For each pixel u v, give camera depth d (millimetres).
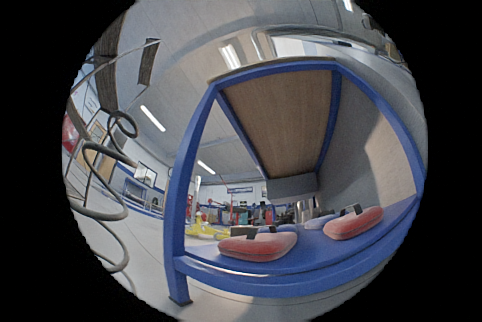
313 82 476
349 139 474
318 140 868
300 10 837
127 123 3436
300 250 178
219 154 6016
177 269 101
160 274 117
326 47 323
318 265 80
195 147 307
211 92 437
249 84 535
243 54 2246
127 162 116
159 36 1255
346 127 485
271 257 142
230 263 138
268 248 158
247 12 1157
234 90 566
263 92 571
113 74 187
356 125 373
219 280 85
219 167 7225
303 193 1153
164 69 2269
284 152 1022
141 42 1111
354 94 310
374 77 131
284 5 823
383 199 151
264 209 5512
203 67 2498
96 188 474
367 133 289
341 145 594
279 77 489
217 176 8225
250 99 612
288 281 67
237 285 75
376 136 225
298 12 916
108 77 176
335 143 691
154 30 993
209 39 1798
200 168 7487
